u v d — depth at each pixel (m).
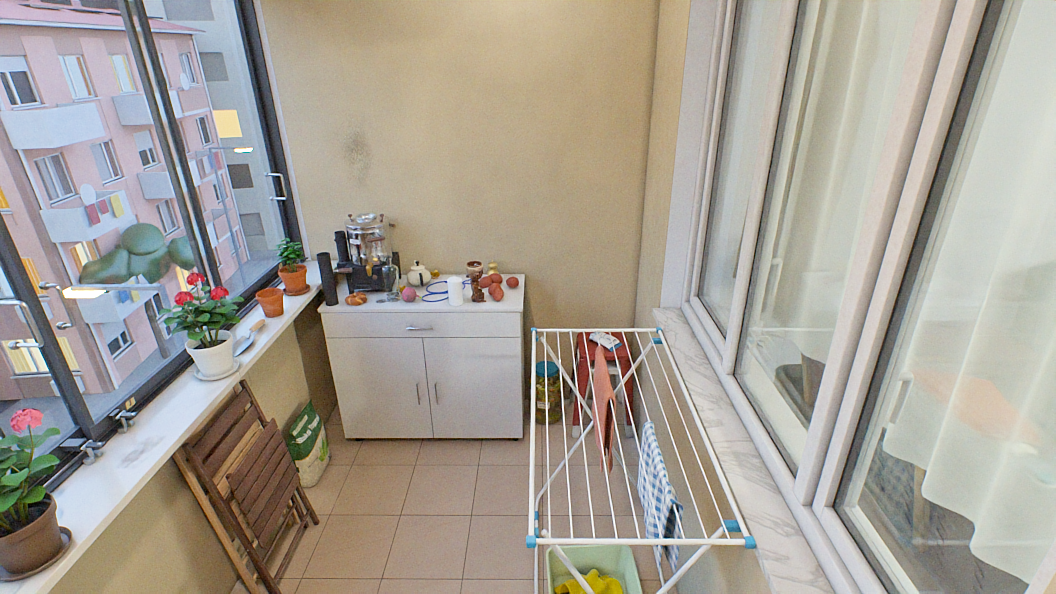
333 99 2.592
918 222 0.954
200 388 1.838
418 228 2.863
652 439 1.615
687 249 2.306
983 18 0.815
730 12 1.841
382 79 2.550
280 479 2.199
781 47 1.408
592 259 2.925
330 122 2.638
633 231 2.854
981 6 0.810
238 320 1.884
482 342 2.653
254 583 2.101
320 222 2.857
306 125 2.645
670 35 2.206
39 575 1.187
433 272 2.919
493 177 2.742
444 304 2.627
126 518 1.620
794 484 1.377
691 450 1.930
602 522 2.459
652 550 2.319
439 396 2.794
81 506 1.366
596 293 3.011
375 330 2.635
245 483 1.963
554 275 2.968
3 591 1.152
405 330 2.632
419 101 2.590
